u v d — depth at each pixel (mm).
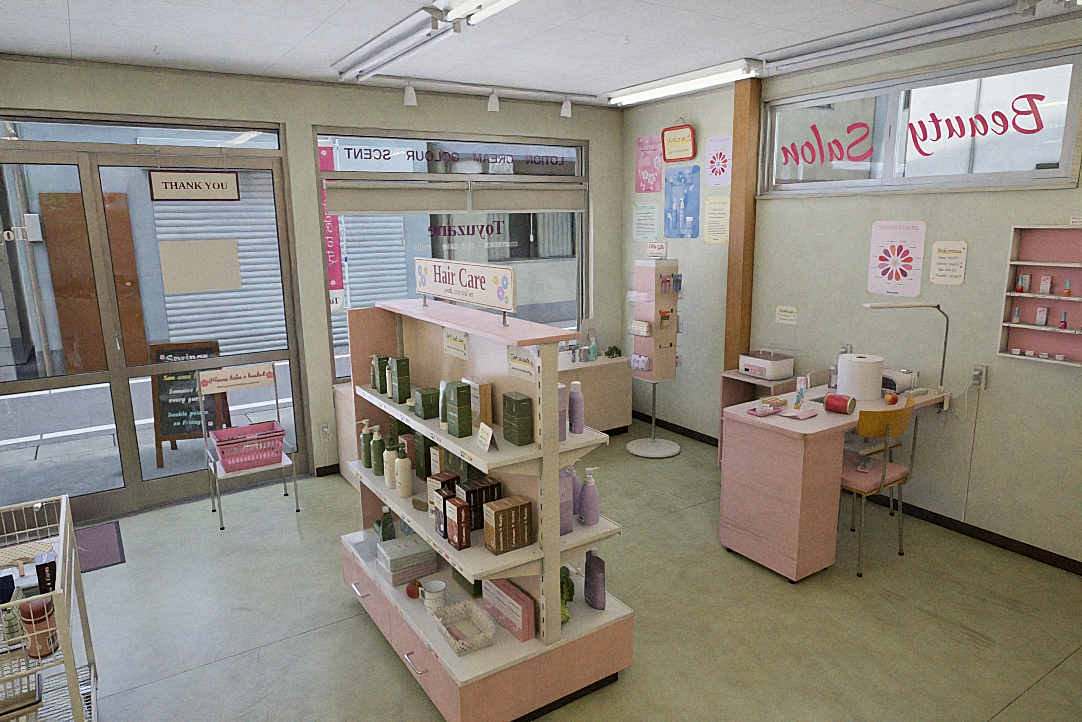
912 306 3443
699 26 3115
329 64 3759
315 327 4445
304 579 3302
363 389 2965
